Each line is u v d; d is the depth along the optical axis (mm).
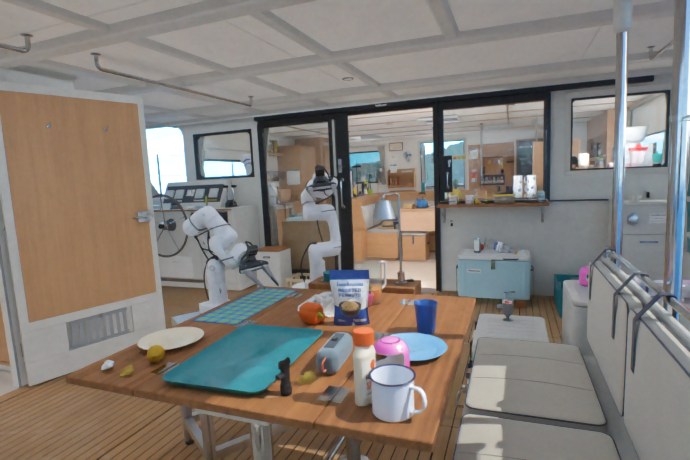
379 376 939
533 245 4185
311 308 1462
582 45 2828
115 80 3095
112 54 2571
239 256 1825
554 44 2782
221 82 3436
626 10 1689
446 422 2140
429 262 6058
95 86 3350
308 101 4317
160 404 2439
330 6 2015
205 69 3022
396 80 3659
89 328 2993
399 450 1937
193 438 1907
